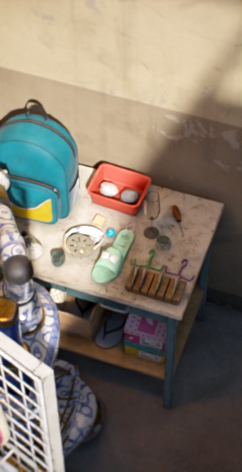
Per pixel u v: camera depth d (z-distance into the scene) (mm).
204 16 3571
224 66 3712
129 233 4102
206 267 4465
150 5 3615
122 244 4072
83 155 4350
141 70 3865
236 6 3492
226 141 3998
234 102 3829
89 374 4631
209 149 4064
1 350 1911
